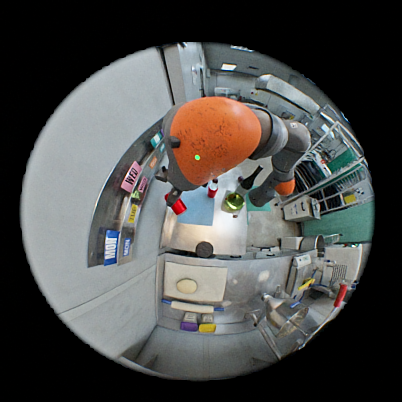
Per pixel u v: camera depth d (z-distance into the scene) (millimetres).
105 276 116
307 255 363
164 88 136
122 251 171
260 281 411
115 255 149
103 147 97
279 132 83
